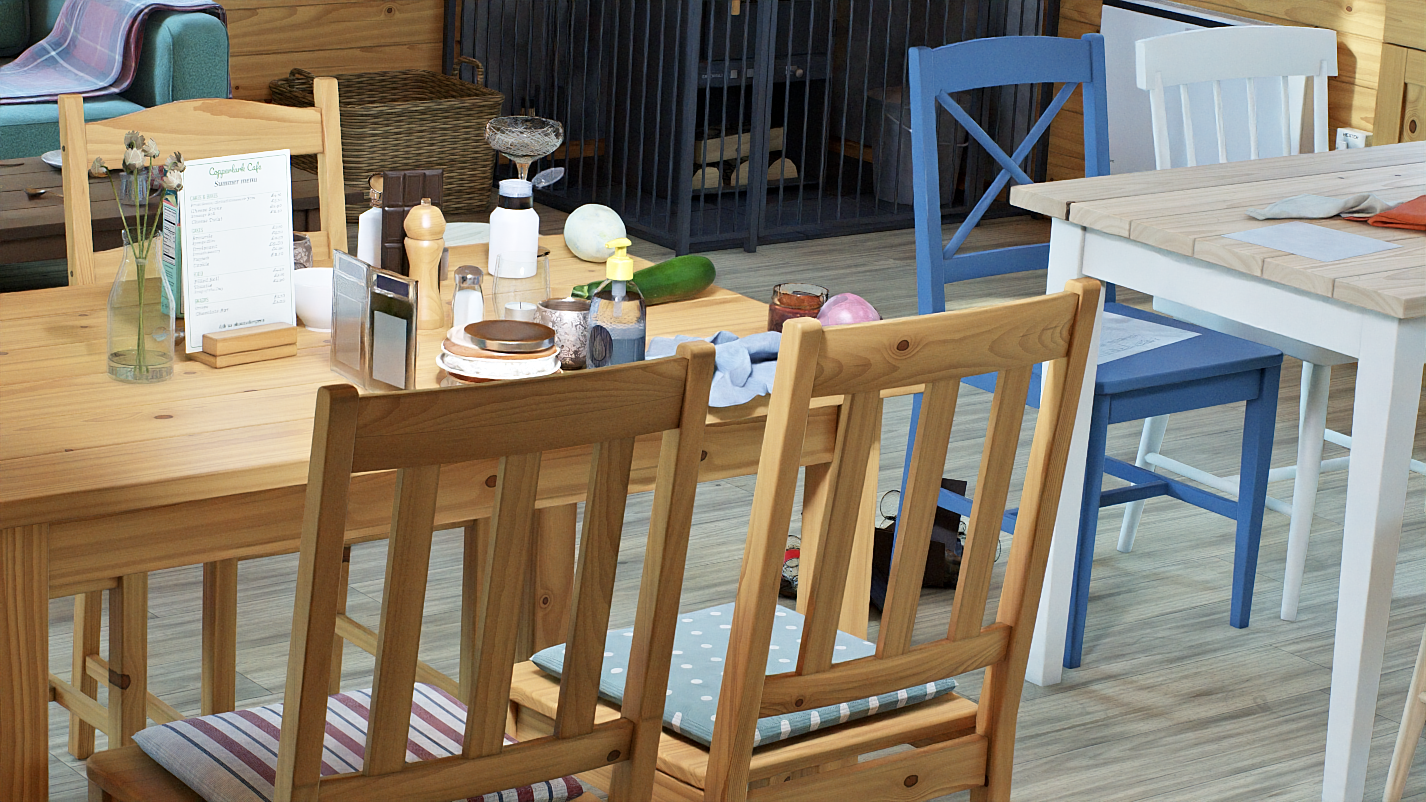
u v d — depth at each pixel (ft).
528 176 27.366
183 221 12.021
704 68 26.637
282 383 11.969
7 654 10.761
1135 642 17.331
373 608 17.190
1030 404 16.883
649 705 10.592
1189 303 15.486
